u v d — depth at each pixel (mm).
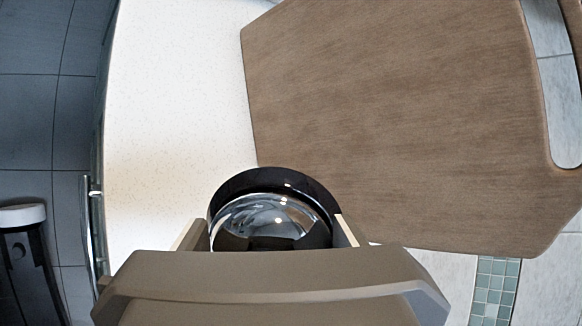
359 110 239
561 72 314
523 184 147
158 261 95
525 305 345
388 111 218
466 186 179
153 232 289
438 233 198
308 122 286
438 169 194
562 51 307
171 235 300
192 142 318
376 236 243
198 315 76
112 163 269
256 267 94
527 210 146
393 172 223
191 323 73
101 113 554
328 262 96
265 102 332
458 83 172
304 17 267
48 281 698
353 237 136
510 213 155
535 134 137
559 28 304
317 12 254
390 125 219
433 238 202
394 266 92
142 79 288
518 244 151
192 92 320
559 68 316
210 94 332
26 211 679
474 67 162
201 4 326
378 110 225
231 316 76
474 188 174
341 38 240
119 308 81
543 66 338
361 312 76
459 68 170
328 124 267
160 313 75
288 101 303
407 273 87
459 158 180
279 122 319
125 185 276
